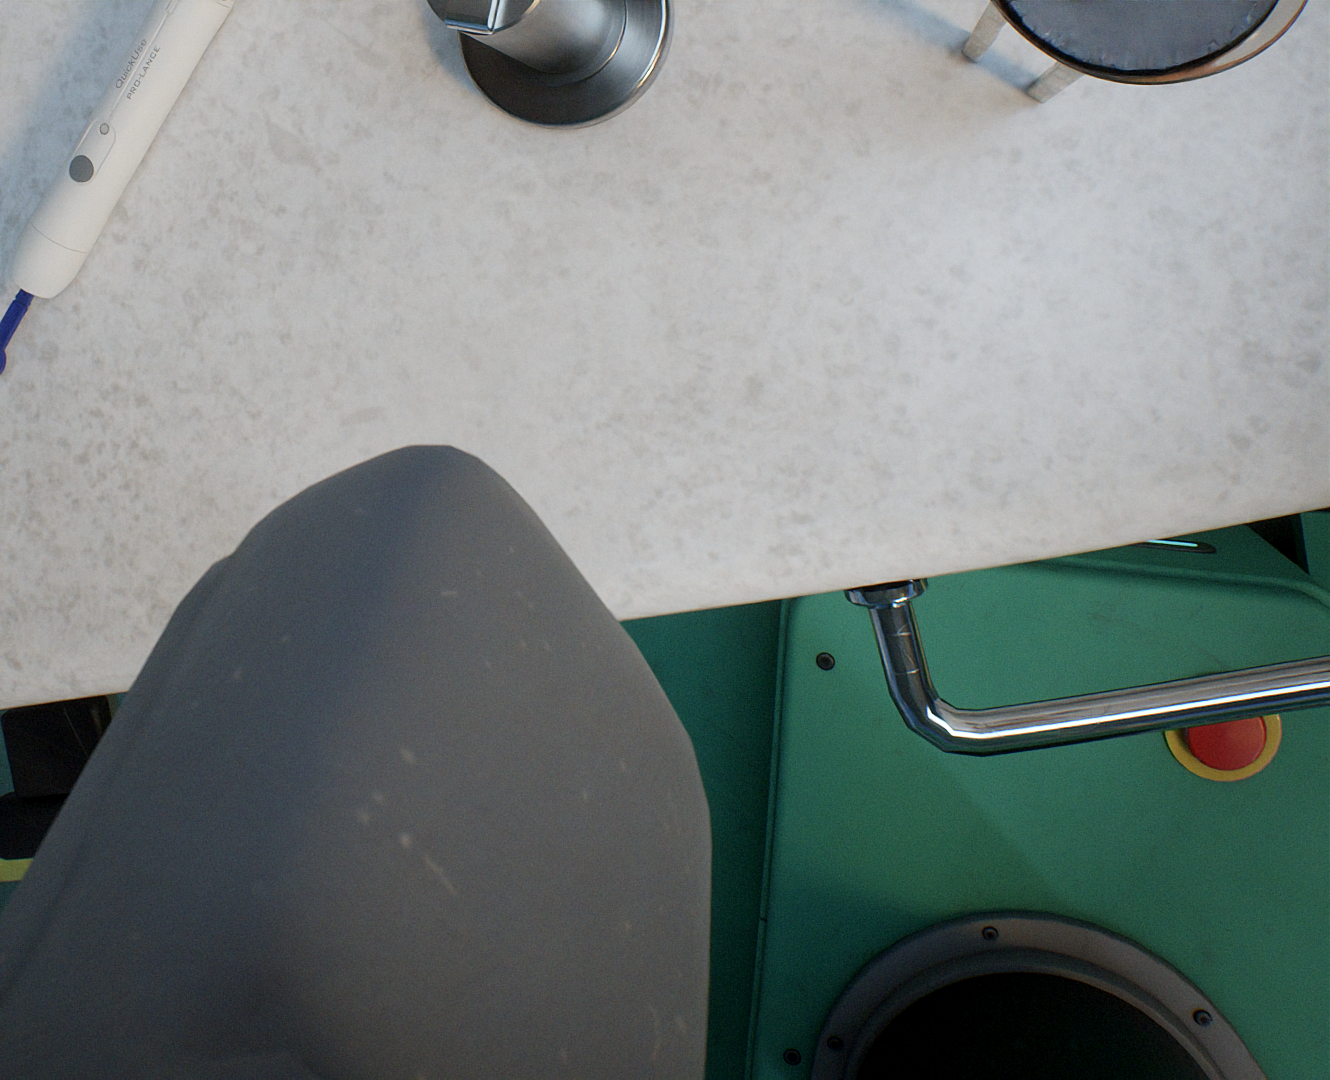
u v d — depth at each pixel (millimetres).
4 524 354
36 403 351
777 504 285
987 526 272
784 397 284
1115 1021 535
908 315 276
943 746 288
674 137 293
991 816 595
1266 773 555
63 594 348
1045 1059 505
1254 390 253
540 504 303
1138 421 261
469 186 310
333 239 322
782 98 285
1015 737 282
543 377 303
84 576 345
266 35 329
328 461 322
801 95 284
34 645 351
